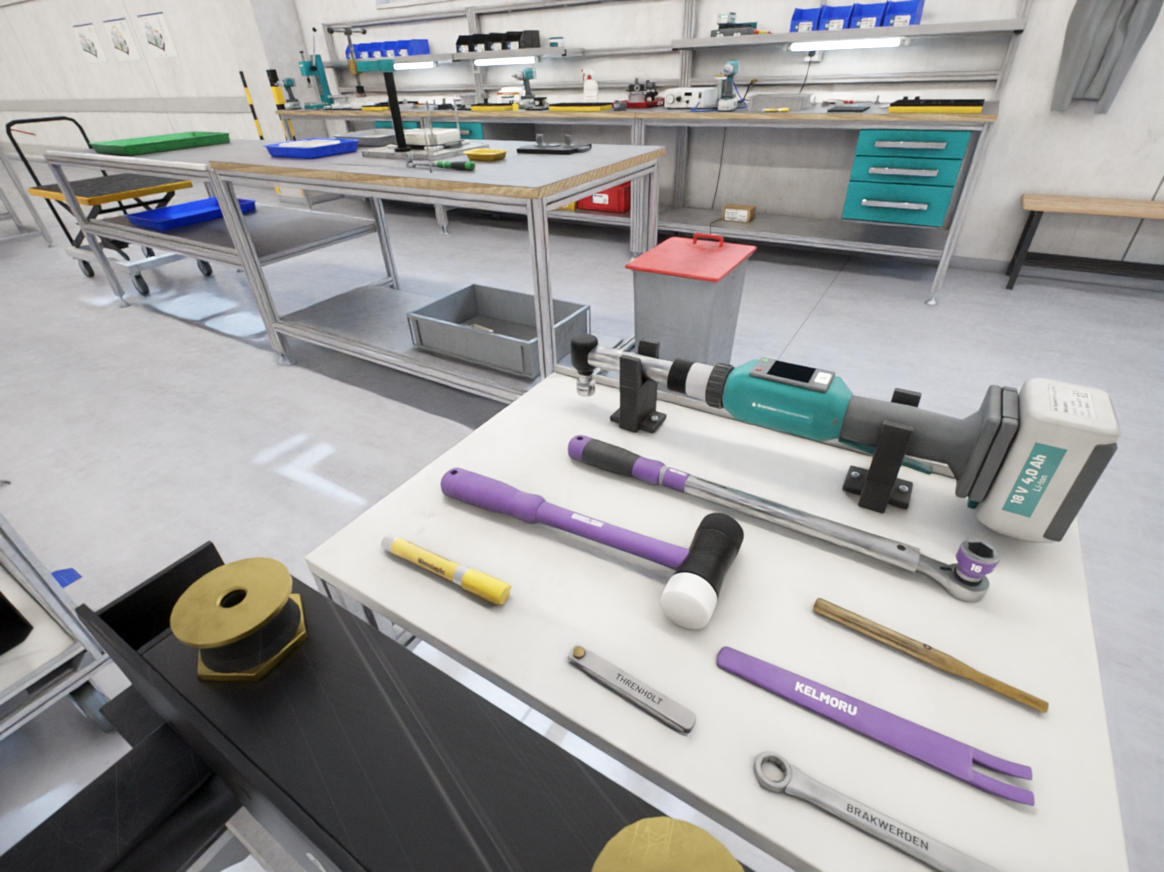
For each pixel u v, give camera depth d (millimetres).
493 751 225
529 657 422
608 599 464
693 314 1844
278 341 2614
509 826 202
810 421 539
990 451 460
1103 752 350
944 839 315
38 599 1202
